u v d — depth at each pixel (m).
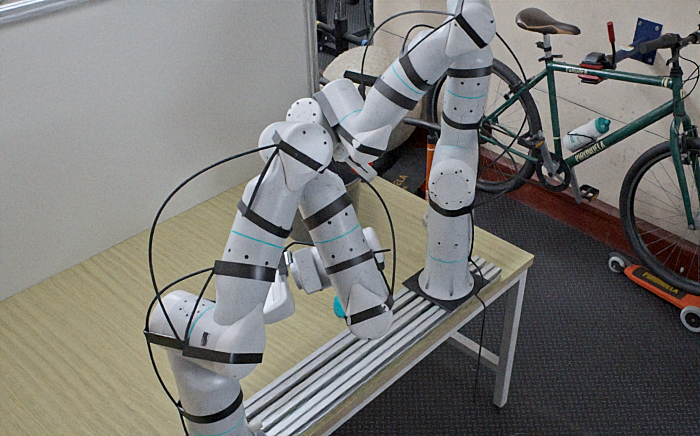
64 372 1.888
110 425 1.761
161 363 1.921
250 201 1.346
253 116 2.506
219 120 2.403
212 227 2.391
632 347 3.027
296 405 1.782
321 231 1.484
